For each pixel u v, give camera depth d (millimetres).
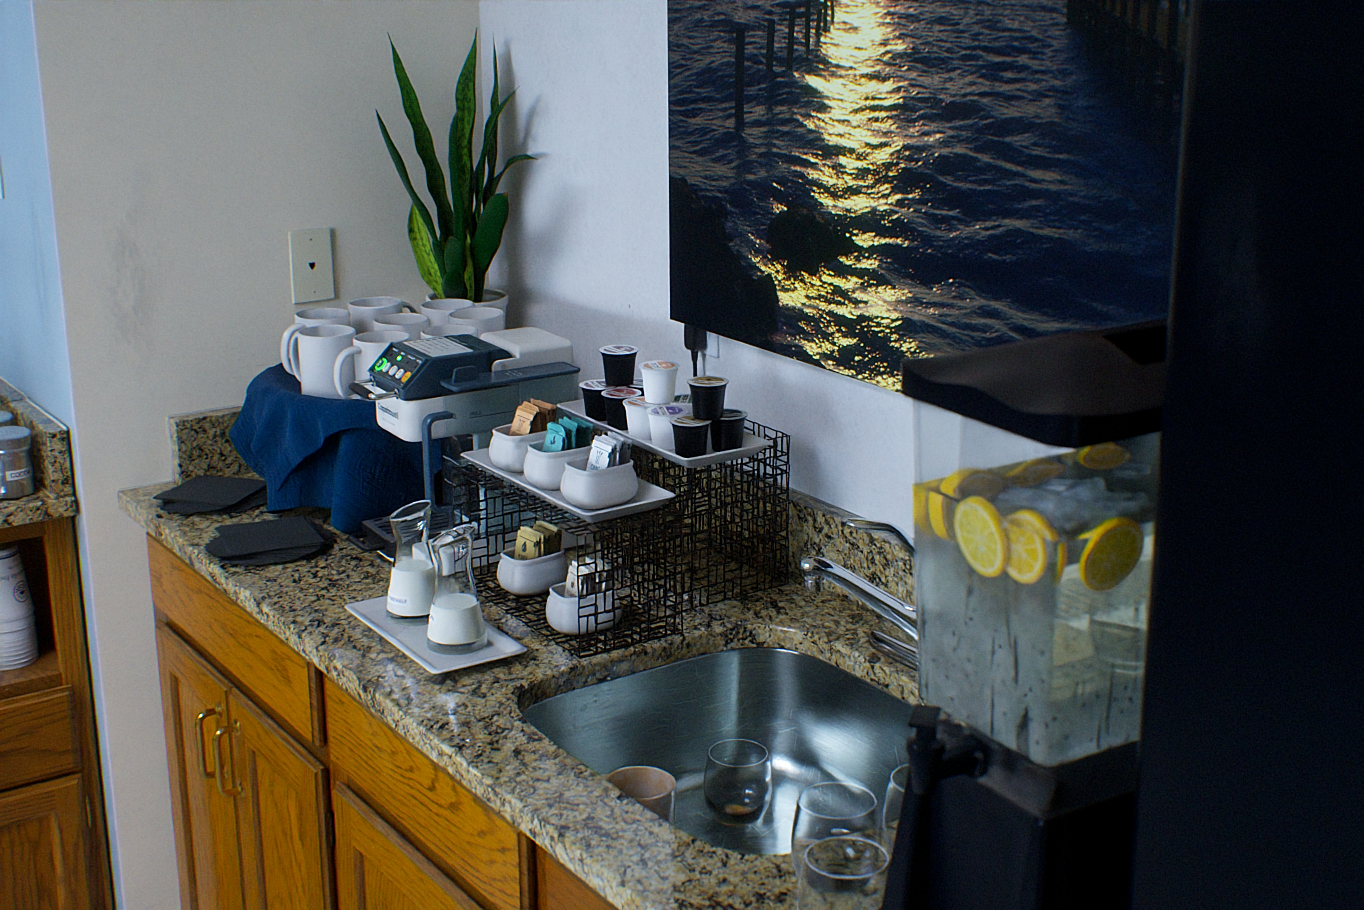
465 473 2406
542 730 2188
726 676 2329
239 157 2834
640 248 2720
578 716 2220
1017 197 2010
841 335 2302
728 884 1715
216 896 2842
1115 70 1866
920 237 2151
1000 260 2048
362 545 2514
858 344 2277
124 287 2782
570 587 2293
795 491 2498
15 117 2772
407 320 2803
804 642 2299
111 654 2908
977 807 1454
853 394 2363
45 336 2837
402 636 2272
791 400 2475
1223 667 1232
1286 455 1159
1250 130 1142
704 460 2245
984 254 2067
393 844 2214
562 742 2212
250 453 2799
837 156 2251
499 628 2311
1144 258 1876
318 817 2414
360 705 2227
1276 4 1111
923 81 2103
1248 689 1216
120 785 2968
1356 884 1167
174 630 2855
